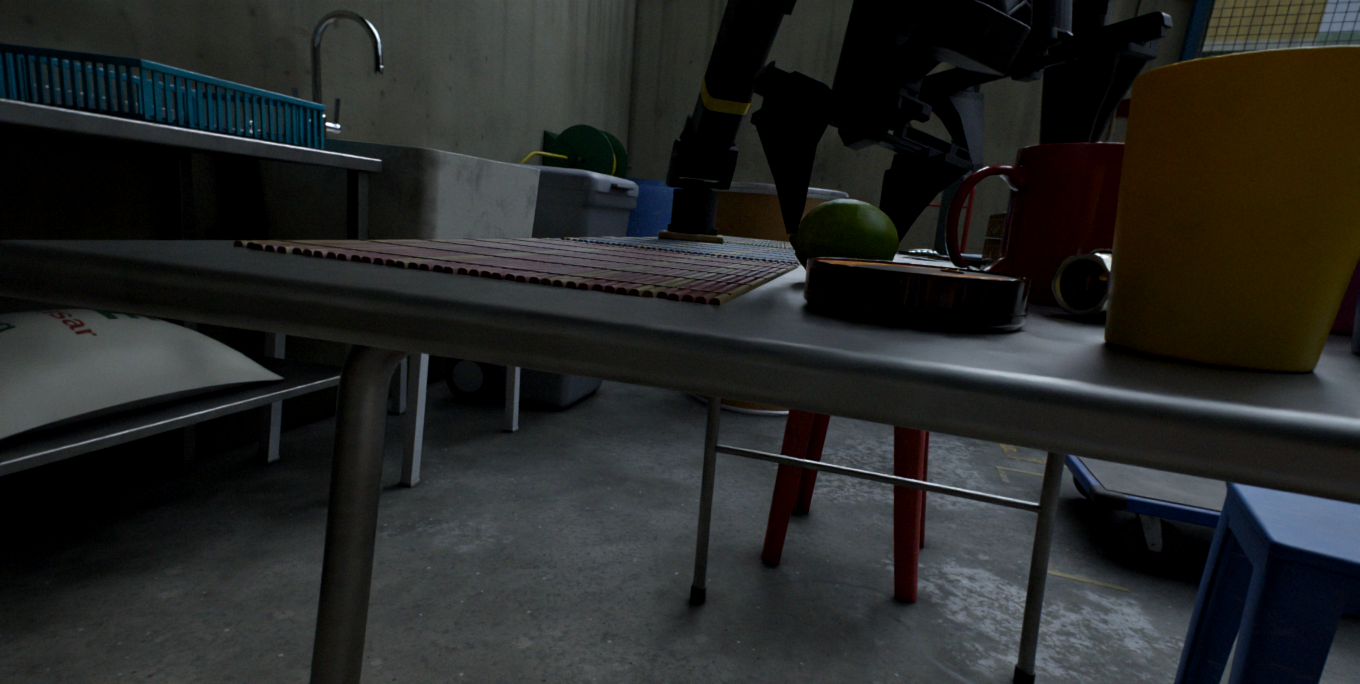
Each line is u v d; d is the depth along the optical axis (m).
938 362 0.216
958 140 0.614
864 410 0.217
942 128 4.082
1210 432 0.195
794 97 0.435
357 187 1.654
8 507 1.598
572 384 2.630
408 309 0.254
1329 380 0.250
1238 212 0.247
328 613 0.417
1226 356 0.255
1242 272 0.249
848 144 0.494
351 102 2.297
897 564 1.523
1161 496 1.777
